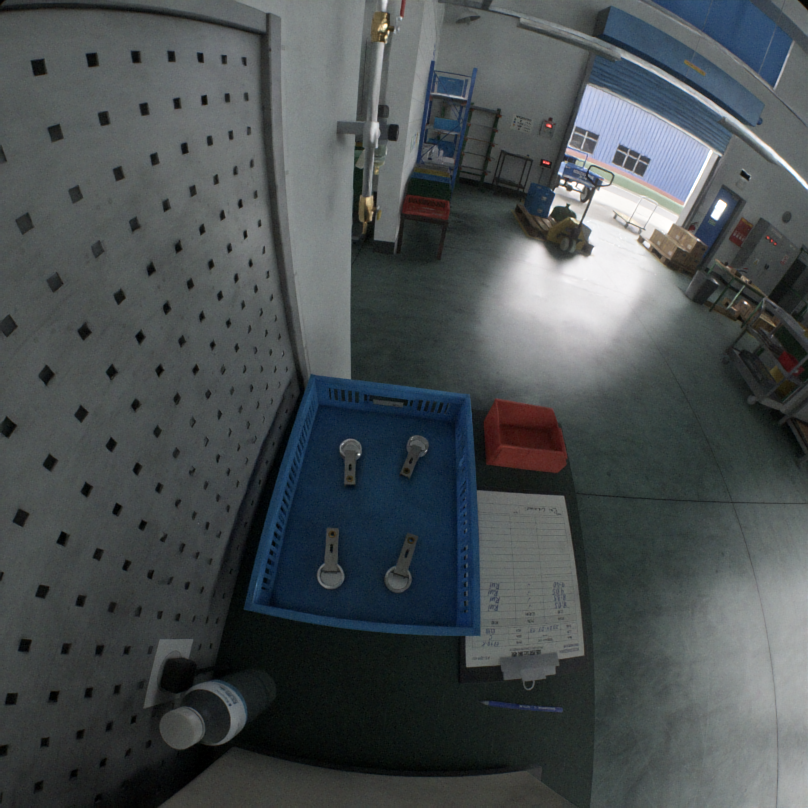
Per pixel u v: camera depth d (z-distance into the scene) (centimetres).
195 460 29.5
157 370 25.6
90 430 15.5
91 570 15.1
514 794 19.8
